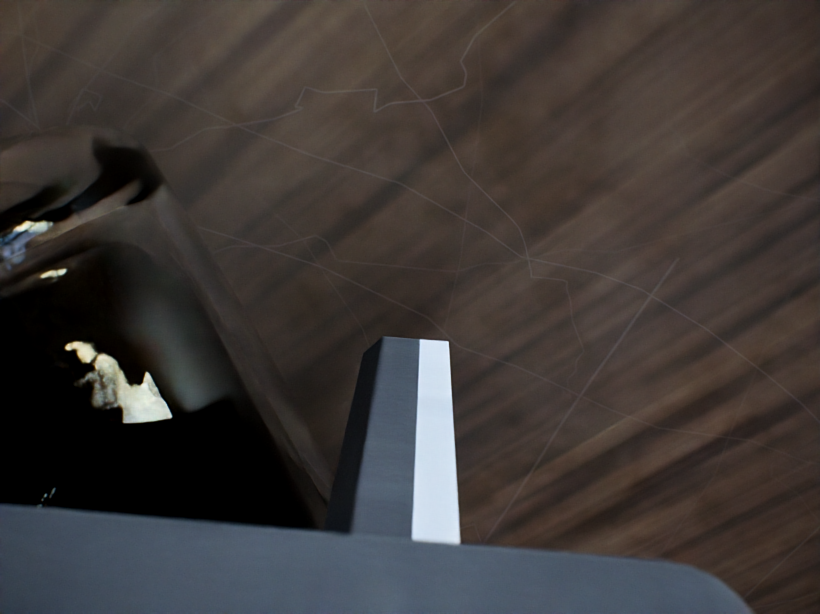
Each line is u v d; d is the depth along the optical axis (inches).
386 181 4.23
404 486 2.67
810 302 4.38
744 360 4.57
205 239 4.45
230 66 4.00
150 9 3.90
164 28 3.94
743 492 5.01
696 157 4.05
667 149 4.05
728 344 4.53
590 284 4.42
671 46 3.82
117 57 4.02
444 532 2.43
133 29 3.95
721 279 4.35
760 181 4.09
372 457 2.84
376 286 4.52
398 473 2.75
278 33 3.91
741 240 4.24
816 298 4.37
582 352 4.62
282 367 4.81
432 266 4.43
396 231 4.35
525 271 4.41
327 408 4.93
